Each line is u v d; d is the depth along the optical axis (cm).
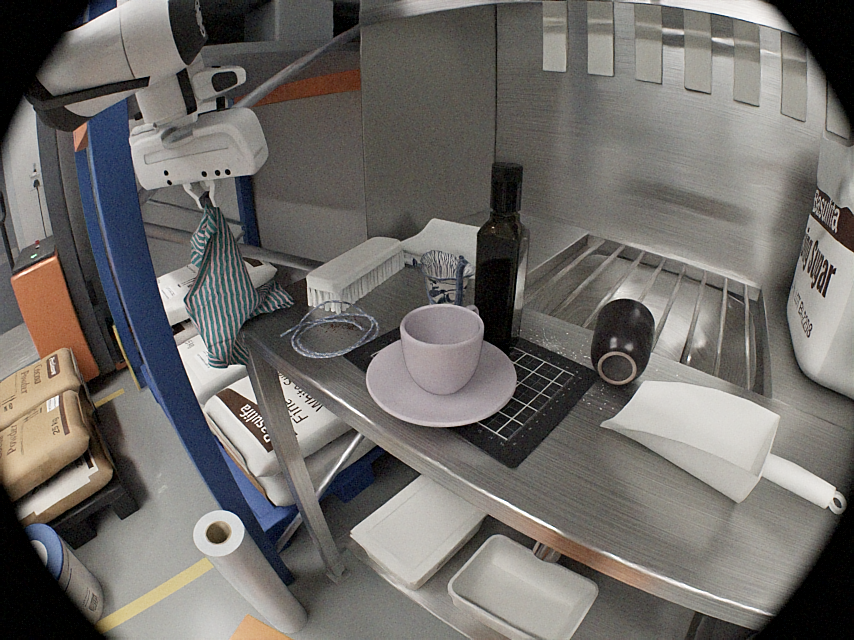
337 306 55.8
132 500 105.3
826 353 34.5
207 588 88.2
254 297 53.3
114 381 171.7
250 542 63.8
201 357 124.3
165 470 127.1
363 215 143.5
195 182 44.7
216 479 67.7
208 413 107.9
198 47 26.4
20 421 84.4
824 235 37.0
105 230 41.4
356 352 47.5
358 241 150.9
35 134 132.8
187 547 99.7
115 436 137.9
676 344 76.0
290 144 156.7
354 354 47.2
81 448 87.6
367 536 84.6
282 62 73.1
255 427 99.2
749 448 29.3
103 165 38.0
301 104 142.6
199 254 48.2
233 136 37.3
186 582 88.1
